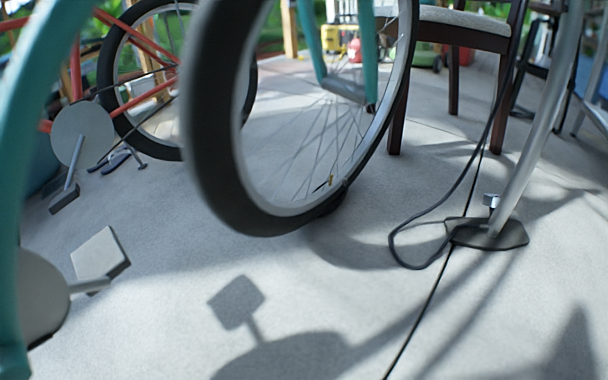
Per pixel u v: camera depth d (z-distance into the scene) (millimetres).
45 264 169
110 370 309
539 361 274
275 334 390
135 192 733
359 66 1907
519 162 377
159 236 576
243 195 307
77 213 668
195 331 391
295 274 483
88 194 753
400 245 519
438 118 1033
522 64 915
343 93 402
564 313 324
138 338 369
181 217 627
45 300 177
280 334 390
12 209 93
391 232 537
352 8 2837
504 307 373
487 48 539
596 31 1739
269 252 529
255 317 415
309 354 361
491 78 1824
